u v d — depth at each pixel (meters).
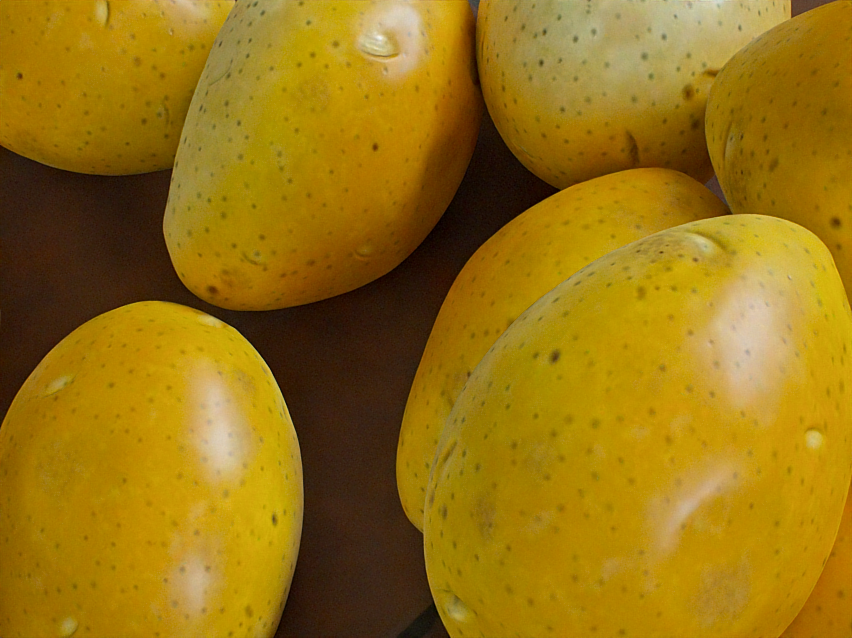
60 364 0.446
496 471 0.352
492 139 0.529
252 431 0.438
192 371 0.435
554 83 0.449
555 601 0.347
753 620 0.358
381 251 0.475
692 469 0.343
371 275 0.483
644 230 0.420
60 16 0.487
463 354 0.424
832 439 0.362
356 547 0.487
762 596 0.357
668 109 0.449
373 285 0.517
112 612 0.422
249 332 0.517
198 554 0.424
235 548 0.428
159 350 0.437
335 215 0.458
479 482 0.355
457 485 0.361
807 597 0.373
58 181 0.548
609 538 0.343
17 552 0.431
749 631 0.359
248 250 0.459
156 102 0.497
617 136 0.451
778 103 0.406
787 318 0.359
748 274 0.360
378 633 0.477
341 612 0.481
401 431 0.441
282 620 0.483
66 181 0.547
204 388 0.434
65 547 0.424
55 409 0.435
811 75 0.401
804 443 0.355
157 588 0.421
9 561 0.433
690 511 0.343
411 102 0.459
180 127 0.502
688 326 0.350
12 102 0.496
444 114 0.468
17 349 0.528
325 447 0.500
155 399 0.430
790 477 0.351
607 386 0.346
